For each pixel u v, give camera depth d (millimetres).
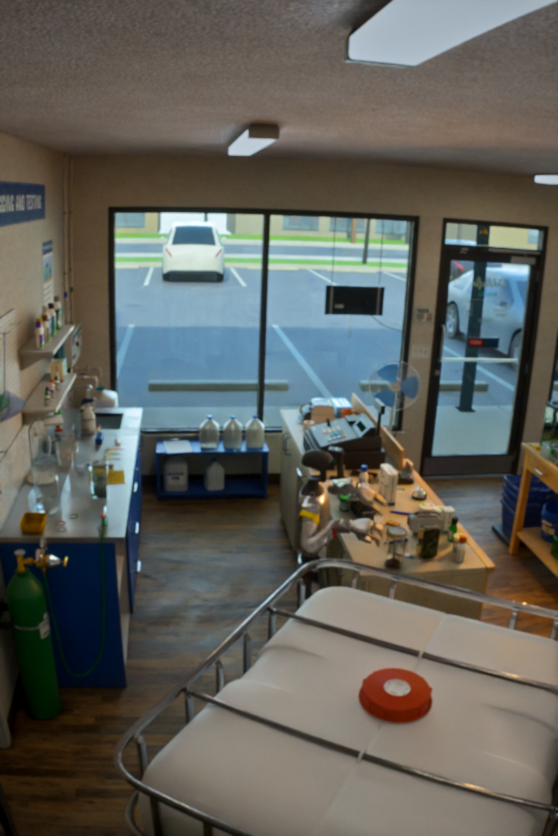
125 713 3233
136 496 4643
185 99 2157
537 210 5708
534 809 1416
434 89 1764
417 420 6142
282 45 1338
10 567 3136
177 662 3667
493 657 1975
